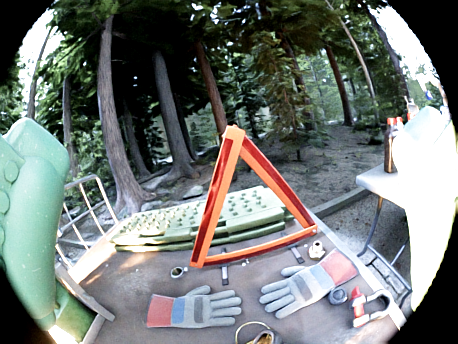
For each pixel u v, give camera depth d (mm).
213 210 328
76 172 3446
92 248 555
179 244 495
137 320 194
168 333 169
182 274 365
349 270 183
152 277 369
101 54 1942
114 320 170
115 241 505
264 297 231
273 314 191
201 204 707
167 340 148
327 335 82
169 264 430
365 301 86
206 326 186
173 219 612
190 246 490
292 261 323
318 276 216
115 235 542
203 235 346
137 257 482
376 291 88
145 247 509
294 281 237
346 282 175
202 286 304
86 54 2115
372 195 1039
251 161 316
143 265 432
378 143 2278
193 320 195
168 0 1778
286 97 2709
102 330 116
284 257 349
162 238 487
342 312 112
